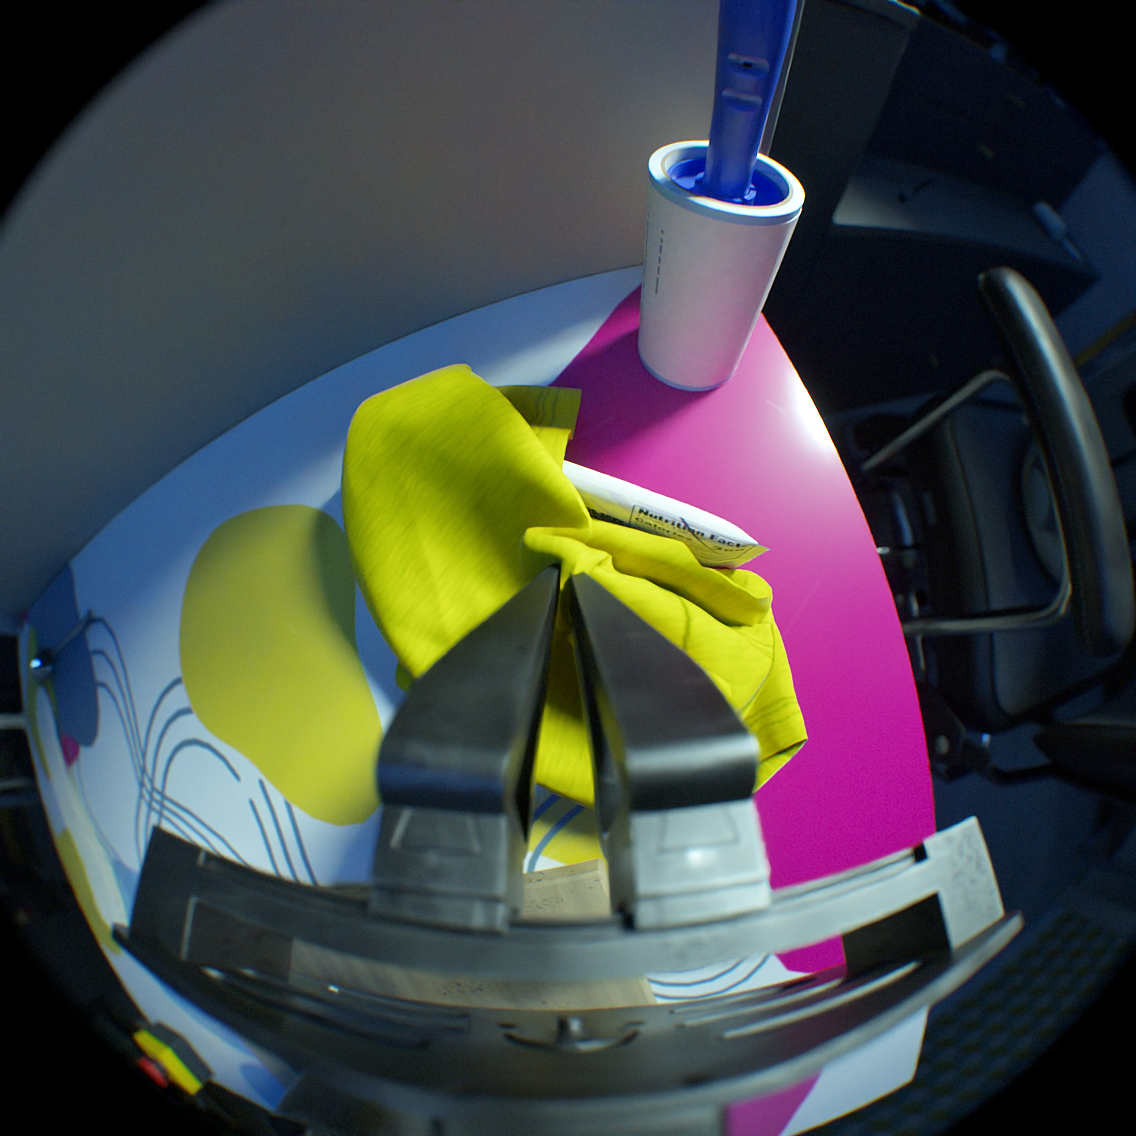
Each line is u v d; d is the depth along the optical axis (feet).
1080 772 0.607
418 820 0.173
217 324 0.450
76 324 0.261
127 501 0.676
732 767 0.179
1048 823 2.157
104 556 0.676
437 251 0.521
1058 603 0.610
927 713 1.359
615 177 0.466
